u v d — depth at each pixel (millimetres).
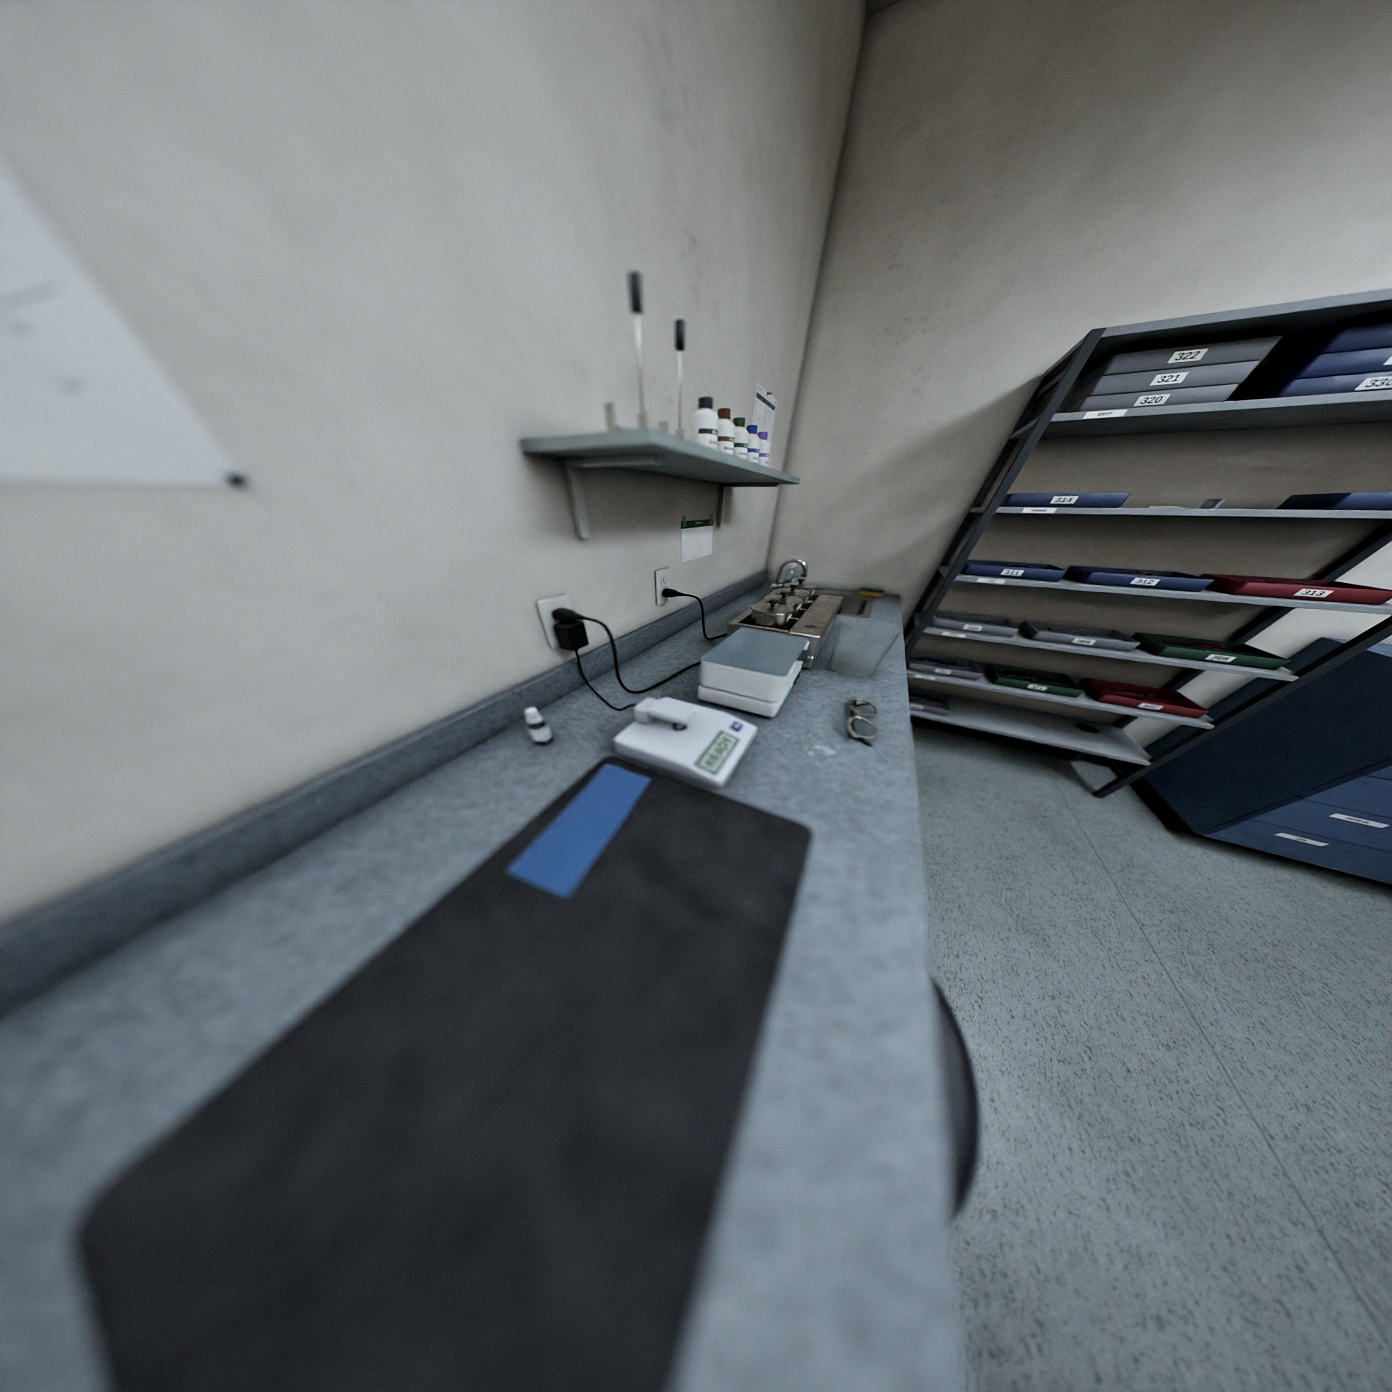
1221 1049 726
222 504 256
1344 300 604
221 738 297
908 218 893
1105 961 866
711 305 650
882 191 885
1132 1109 652
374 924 295
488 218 329
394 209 277
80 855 256
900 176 861
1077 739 1325
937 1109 208
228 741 302
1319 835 983
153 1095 209
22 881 239
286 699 325
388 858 350
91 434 206
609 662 743
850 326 1052
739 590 1362
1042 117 746
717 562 1116
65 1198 178
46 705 224
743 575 1399
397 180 273
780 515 1473
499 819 395
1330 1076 693
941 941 902
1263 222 717
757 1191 182
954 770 1497
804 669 775
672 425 675
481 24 283
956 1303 157
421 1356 145
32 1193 179
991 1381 446
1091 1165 595
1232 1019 770
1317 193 680
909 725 578
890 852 363
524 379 408
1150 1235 538
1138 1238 536
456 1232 169
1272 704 1083
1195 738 1101
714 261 616
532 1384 140
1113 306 847
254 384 250
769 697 549
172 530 242
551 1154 190
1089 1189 574
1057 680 1327
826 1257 166
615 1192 180
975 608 1377
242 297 234
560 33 327
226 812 317
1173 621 1153
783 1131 200
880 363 1073
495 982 258
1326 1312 488
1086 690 1249
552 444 411
